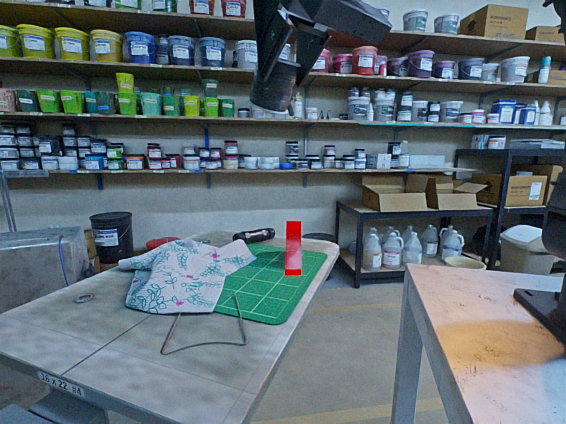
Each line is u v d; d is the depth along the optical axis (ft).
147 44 6.651
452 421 0.882
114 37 6.546
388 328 6.164
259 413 4.140
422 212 7.824
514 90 8.951
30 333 1.206
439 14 8.773
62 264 3.072
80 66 6.717
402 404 1.858
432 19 8.770
